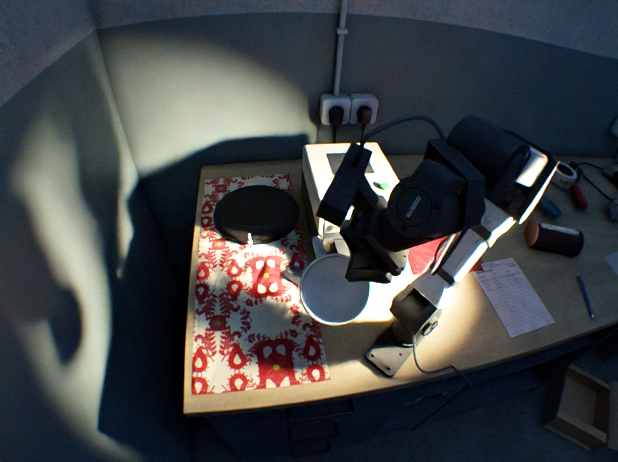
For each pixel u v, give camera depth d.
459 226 0.347
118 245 0.841
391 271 0.422
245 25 0.773
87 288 0.649
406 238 0.384
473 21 0.834
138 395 0.830
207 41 0.784
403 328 0.619
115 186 0.845
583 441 1.224
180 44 0.775
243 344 0.648
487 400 1.318
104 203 0.771
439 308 0.553
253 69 0.863
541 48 0.908
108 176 0.801
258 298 0.724
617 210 0.937
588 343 1.075
